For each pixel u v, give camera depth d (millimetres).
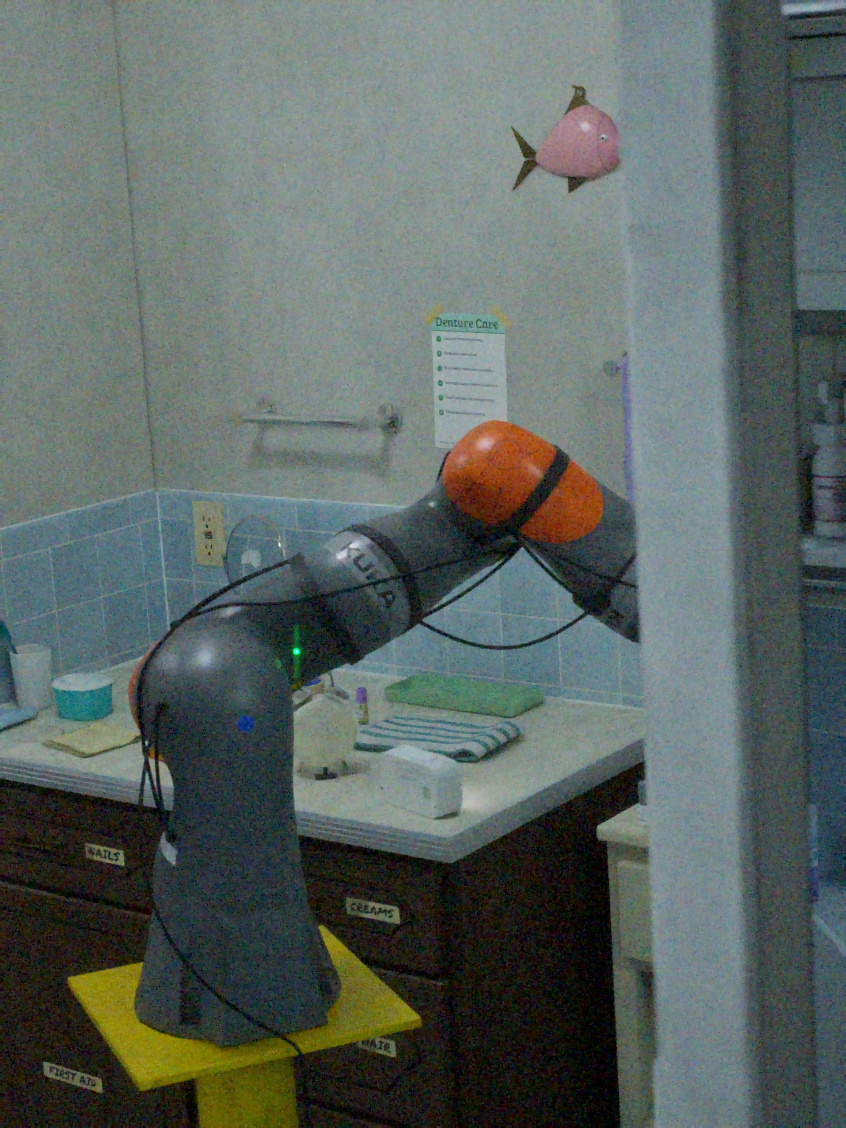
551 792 3067
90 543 3797
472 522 2559
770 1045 988
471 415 3487
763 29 891
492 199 3381
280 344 3690
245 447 3783
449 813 2966
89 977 2673
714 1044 986
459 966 2957
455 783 2954
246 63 3610
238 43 3611
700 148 898
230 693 2411
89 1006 2586
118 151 3788
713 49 887
